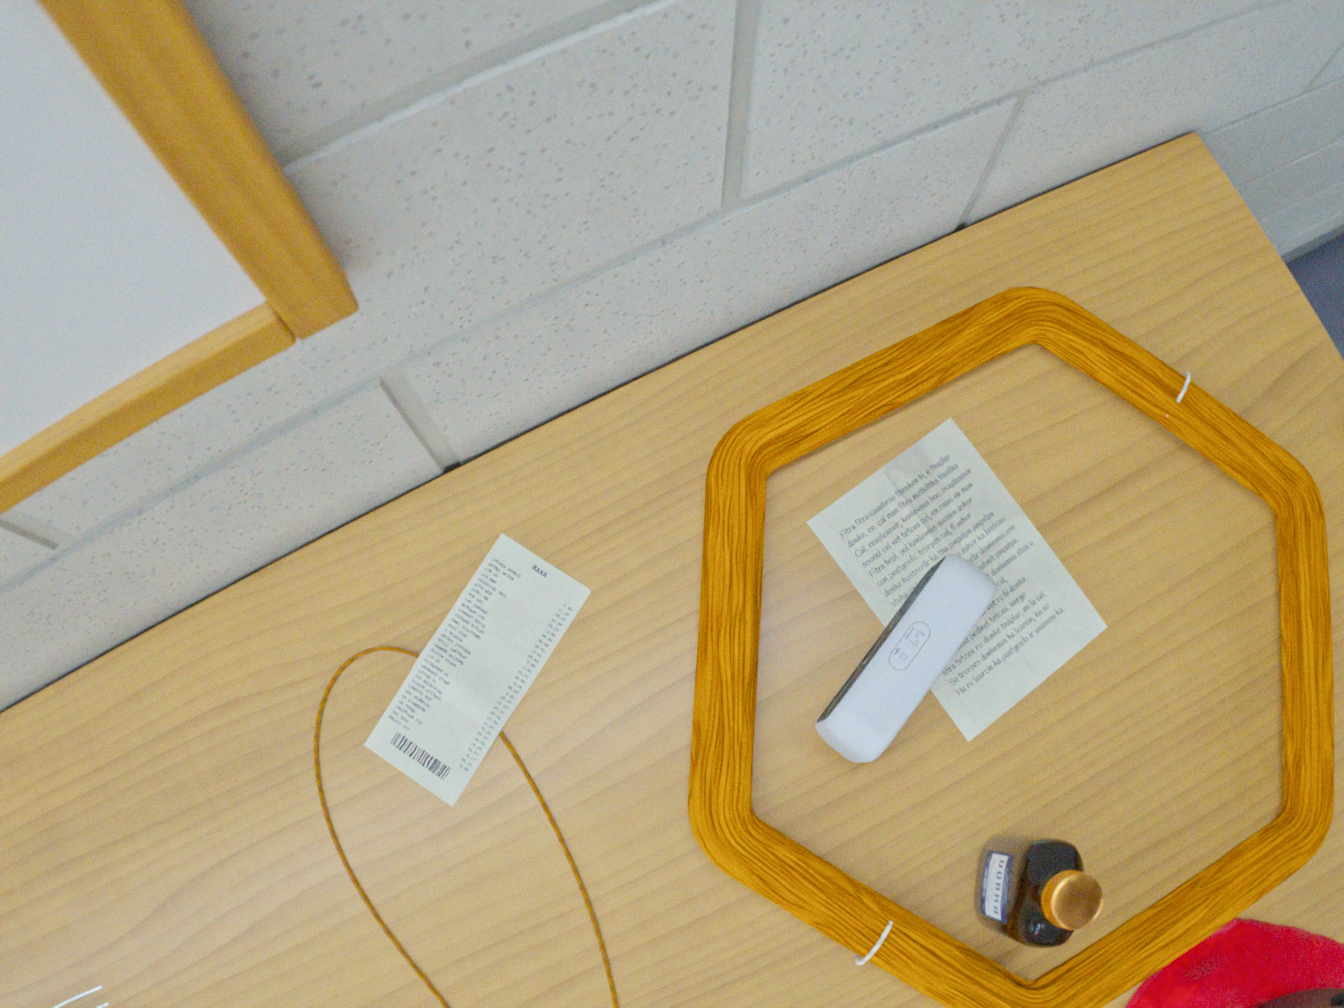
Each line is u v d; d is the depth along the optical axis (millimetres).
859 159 594
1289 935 645
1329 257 1675
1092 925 666
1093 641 705
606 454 736
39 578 557
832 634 709
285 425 563
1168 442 733
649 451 736
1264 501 724
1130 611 709
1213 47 648
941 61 520
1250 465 697
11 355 353
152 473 526
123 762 695
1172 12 569
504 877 679
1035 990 636
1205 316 754
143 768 694
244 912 674
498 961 668
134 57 253
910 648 627
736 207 586
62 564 558
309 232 377
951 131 607
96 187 304
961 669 703
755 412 714
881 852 679
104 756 696
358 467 657
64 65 251
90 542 555
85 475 490
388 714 701
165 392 421
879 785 688
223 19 286
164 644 712
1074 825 680
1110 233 768
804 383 744
